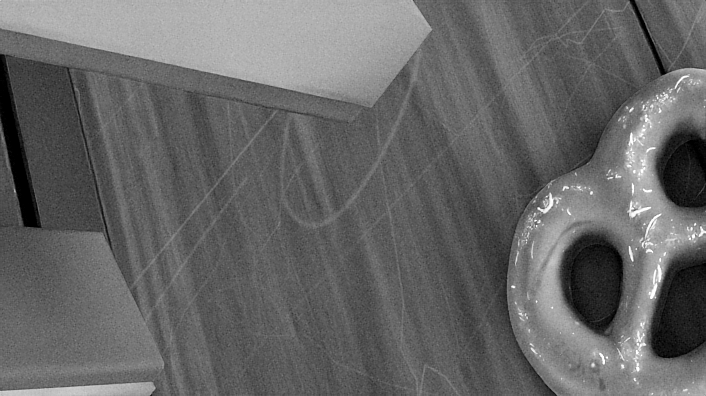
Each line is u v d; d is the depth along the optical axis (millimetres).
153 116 202
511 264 168
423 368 176
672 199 168
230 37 67
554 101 177
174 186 198
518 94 180
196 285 193
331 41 73
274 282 188
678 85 163
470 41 184
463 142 181
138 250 198
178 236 196
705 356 155
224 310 190
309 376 182
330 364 181
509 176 177
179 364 191
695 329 163
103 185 203
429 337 177
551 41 179
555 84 178
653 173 164
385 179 185
